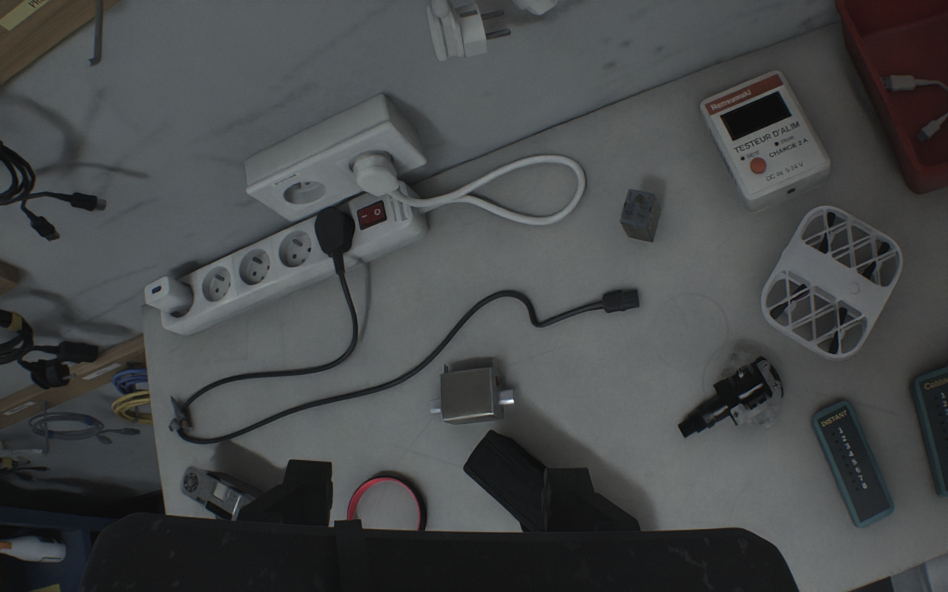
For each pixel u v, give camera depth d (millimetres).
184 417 875
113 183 723
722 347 701
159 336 935
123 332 1027
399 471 780
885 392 637
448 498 755
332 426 819
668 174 761
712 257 725
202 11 558
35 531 1515
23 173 575
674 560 220
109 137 660
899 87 686
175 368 913
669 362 715
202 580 202
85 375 1071
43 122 613
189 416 888
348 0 591
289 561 212
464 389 747
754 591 205
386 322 827
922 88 684
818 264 649
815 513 634
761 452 665
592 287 759
